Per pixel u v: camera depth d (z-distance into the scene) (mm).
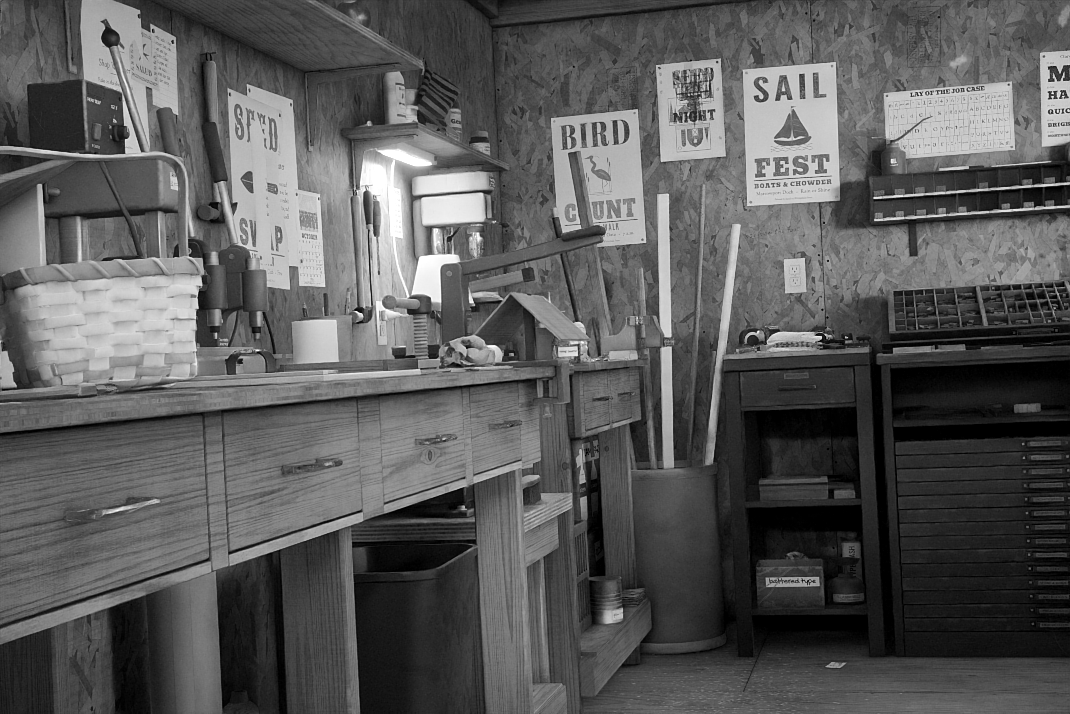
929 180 4788
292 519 1657
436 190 4145
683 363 5074
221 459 1491
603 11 5085
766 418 5011
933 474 4301
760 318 5012
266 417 1602
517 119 5198
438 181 4143
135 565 1314
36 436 1173
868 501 4345
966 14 4847
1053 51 4787
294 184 3391
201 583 2454
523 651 2803
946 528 4294
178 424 1405
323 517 1746
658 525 4542
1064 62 4779
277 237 3281
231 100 3085
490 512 2814
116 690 2527
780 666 4284
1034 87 4801
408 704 2438
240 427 1537
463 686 2639
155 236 2243
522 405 2708
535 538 3239
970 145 4848
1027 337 4308
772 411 5006
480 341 2432
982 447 4269
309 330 2616
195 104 2926
